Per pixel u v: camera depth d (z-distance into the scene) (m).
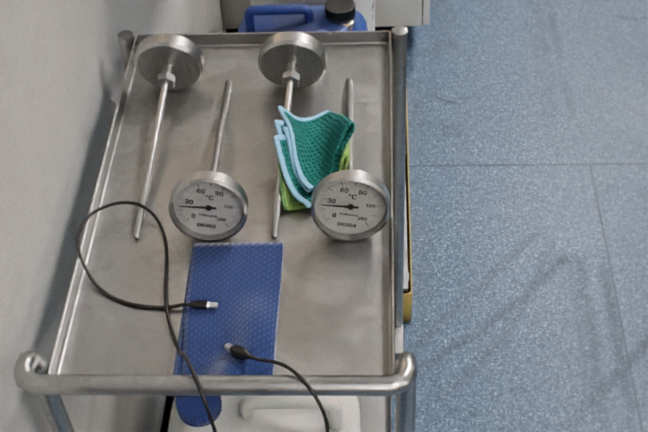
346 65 1.615
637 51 2.936
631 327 2.288
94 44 1.632
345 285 1.316
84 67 1.577
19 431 1.290
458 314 2.334
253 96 1.575
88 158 1.596
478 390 2.195
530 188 2.590
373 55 1.629
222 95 1.580
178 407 1.555
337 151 1.400
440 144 2.713
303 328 1.273
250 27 2.334
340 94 1.569
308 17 2.312
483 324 2.312
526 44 2.979
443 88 2.864
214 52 1.652
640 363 2.223
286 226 1.390
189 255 1.362
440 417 2.155
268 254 1.355
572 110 2.779
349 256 1.349
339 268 1.336
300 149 1.439
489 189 2.594
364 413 1.991
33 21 1.349
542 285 2.379
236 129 1.526
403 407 1.235
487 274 2.408
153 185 1.454
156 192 1.444
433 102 2.826
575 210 2.533
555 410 2.154
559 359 2.239
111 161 1.490
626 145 2.679
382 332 1.264
